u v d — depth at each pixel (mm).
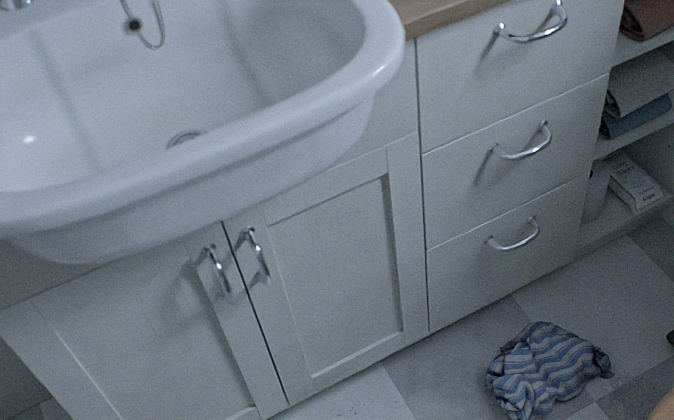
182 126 993
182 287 1080
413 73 1014
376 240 1237
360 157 1073
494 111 1153
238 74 1044
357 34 914
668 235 1772
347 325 1365
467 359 1591
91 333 1051
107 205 737
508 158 1194
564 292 1686
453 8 945
